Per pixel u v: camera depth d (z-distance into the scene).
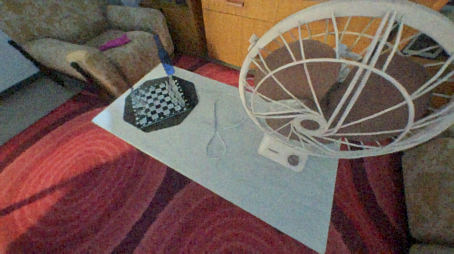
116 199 0.986
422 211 0.720
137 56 1.327
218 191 0.575
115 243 0.860
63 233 0.893
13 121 1.376
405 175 0.879
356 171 1.036
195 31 1.562
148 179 1.050
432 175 0.737
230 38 1.427
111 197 0.994
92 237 0.878
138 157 1.141
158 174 1.066
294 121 0.350
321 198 0.551
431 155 0.778
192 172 0.618
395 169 1.035
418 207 0.743
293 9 1.036
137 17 1.410
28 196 1.013
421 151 0.836
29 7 1.157
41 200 0.997
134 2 1.765
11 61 1.493
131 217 0.928
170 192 0.999
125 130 0.740
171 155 0.661
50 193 1.019
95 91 1.191
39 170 1.110
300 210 0.533
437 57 0.932
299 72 0.319
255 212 0.533
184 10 1.486
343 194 0.961
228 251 0.825
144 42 1.363
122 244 0.856
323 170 0.606
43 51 1.153
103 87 1.234
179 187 1.014
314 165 0.618
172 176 1.056
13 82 1.553
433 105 1.058
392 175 1.014
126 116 0.784
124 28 1.569
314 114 0.310
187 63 1.763
